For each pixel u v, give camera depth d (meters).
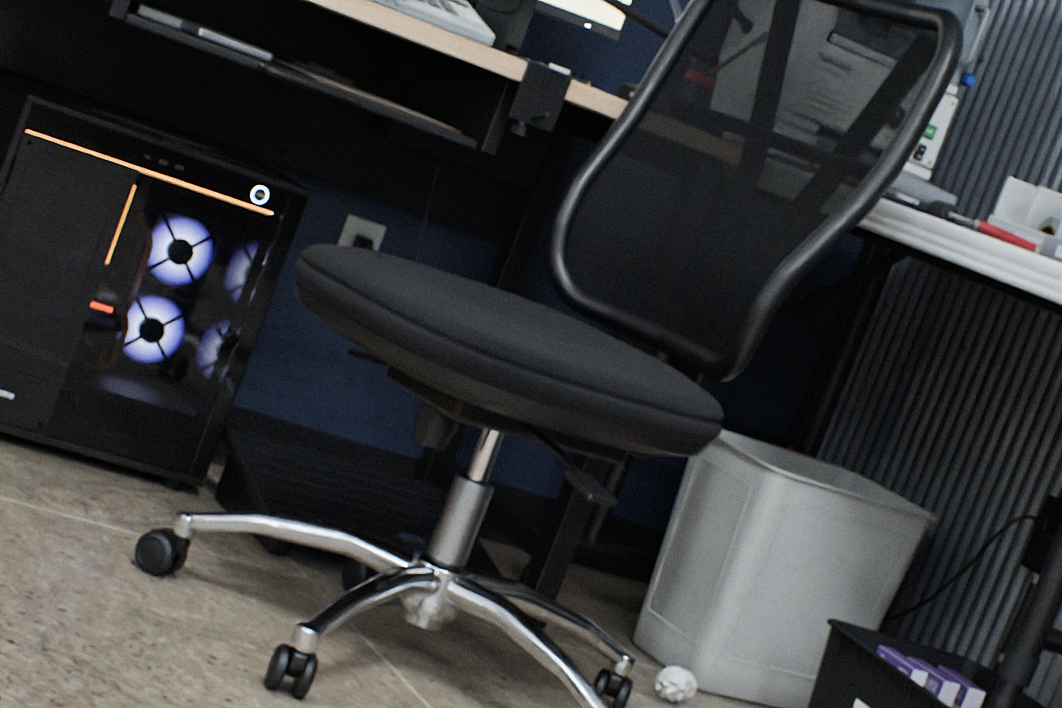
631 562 3.771
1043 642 2.767
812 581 3.480
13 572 2.690
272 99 3.608
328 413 3.828
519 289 3.914
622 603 3.896
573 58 3.847
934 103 2.786
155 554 2.909
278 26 3.582
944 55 2.793
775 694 3.519
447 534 2.876
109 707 2.344
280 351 3.765
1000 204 3.463
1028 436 3.644
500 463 3.984
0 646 2.400
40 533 2.909
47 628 2.526
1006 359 3.742
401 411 3.882
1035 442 3.629
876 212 3.074
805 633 3.507
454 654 3.114
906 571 3.568
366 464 3.876
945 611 3.696
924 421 3.888
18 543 2.823
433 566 2.867
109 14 2.937
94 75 3.482
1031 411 3.655
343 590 3.234
